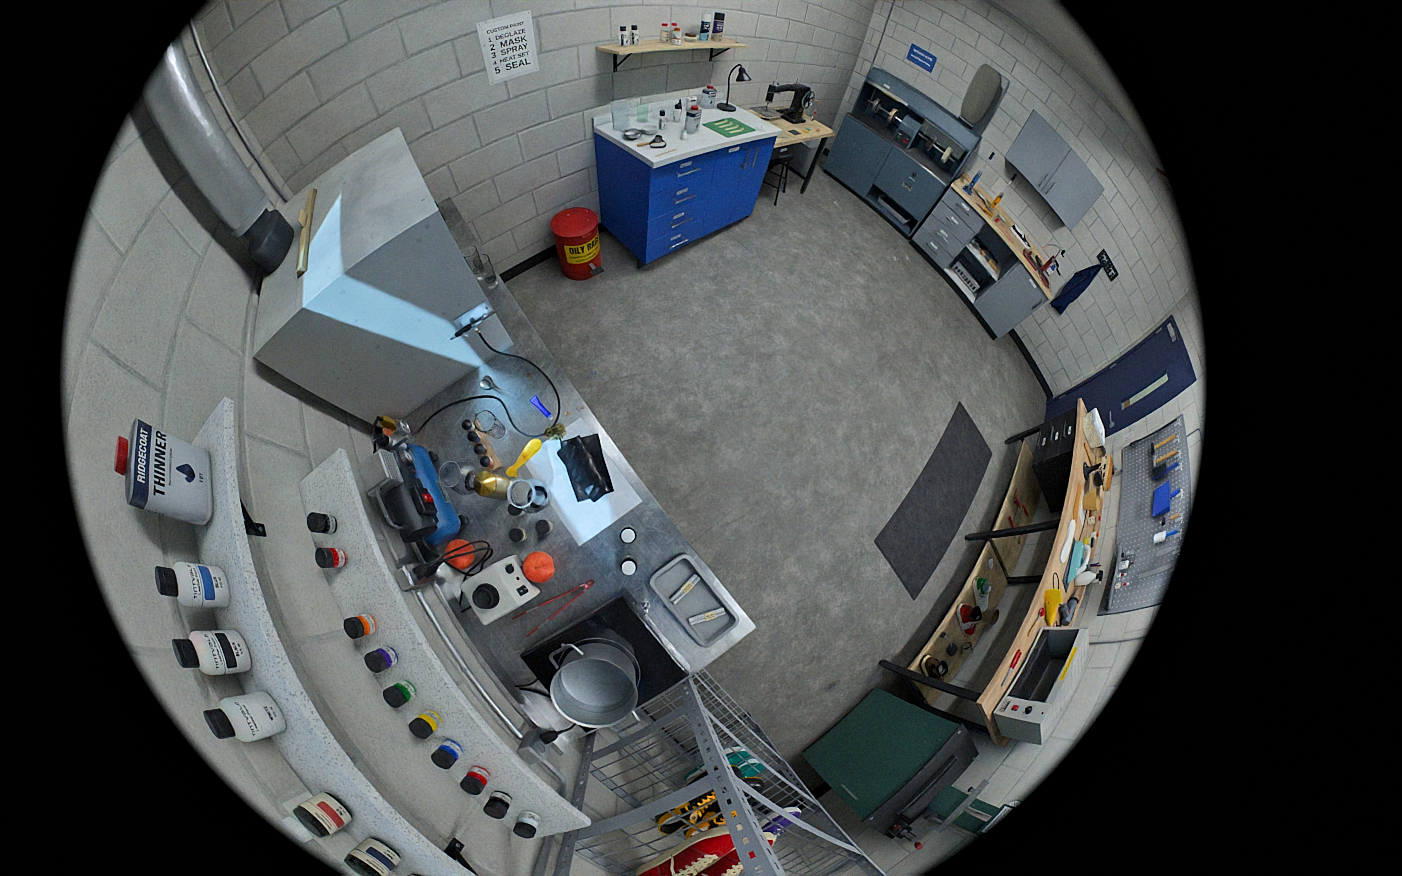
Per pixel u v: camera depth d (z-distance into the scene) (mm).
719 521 1637
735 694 1237
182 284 230
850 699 1138
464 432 942
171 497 109
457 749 276
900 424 1838
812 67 1909
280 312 463
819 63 1886
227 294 390
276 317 458
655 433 1828
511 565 718
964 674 862
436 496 758
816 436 1817
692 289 2225
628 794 477
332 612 353
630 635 675
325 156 842
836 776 655
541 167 1682
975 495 1598
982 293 2086
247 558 174
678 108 1564
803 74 1956
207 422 220
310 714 111
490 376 1004
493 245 1932
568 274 2215
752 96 1990
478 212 1670
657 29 1214
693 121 1504
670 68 1497
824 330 2116
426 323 752
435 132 1135
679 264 2316
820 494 1679
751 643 1361
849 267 2382
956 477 1661
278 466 424
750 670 1295
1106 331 937
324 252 526
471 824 168
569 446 914
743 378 1963
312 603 323
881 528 1576
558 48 1100
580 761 550
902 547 1510
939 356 2061
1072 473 770
